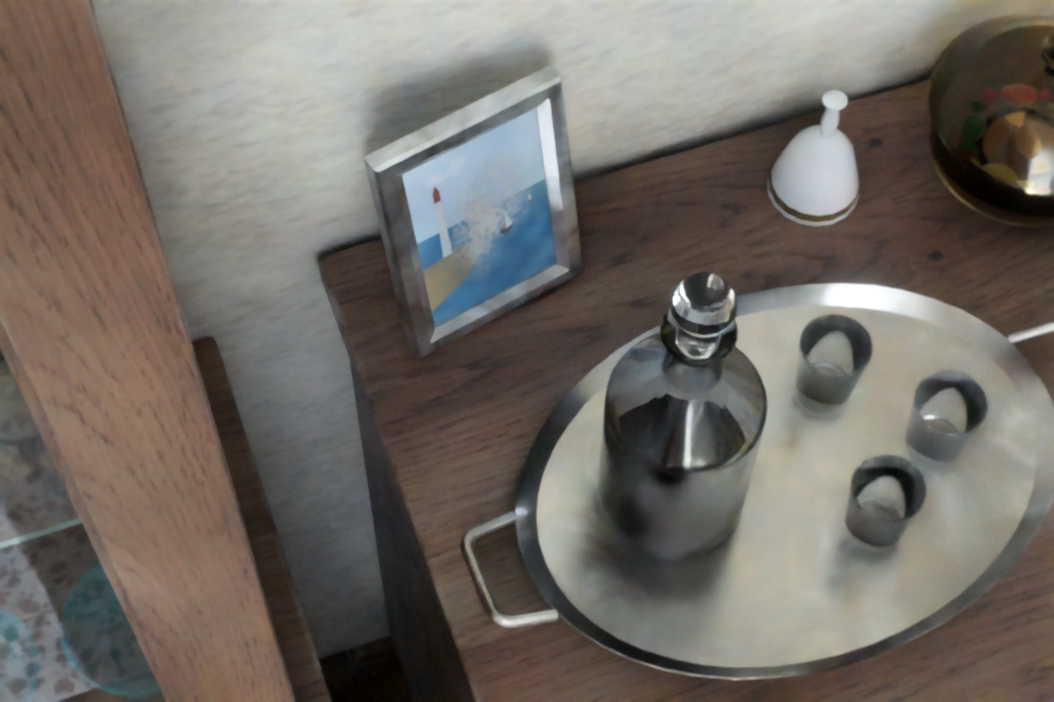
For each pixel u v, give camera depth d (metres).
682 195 1.352
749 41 1.301
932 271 1.323
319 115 1.209
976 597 1.196
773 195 1.345
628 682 1.184
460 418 1.269
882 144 1.373
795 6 1.285
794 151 1.313
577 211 1.345
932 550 1.222
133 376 0.747
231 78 1.149
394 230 1.189
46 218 0.643
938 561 1.218
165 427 0.789
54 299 0.684
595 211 1.345
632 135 1.351
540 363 1.288
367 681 2.071
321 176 1.266
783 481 1.244
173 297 0.710
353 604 1.903
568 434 1.259
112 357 0.730
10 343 0.706
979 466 1.249
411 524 1.240
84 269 0.675
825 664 1.178
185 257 1.292
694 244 1.333
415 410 1.272
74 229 0.653
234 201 1.256
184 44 1.108
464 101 1.249
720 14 1.263
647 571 1.214
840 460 1.251
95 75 0.590
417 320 1.257
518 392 1.278
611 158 1.367
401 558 1.549
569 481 1.243
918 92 1.394
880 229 1.339
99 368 0.733
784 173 1.327
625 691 1.181
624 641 1.191
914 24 1.353
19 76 0.579
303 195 1.277
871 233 1.337
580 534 1.226
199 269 1.310
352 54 1.168
